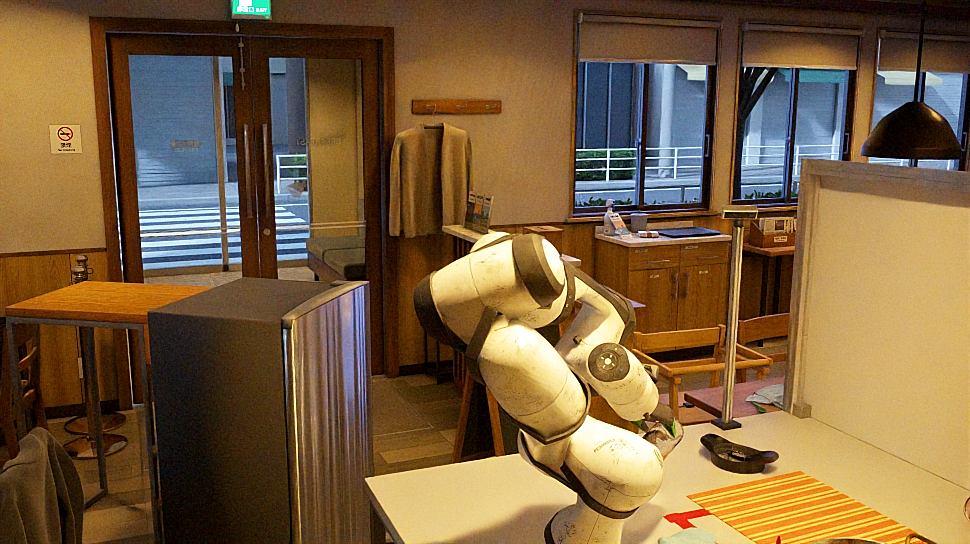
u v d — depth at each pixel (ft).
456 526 5.996
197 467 8.202
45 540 7.577
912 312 6.951
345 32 16.534
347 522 8.805
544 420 3.919
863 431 7.518
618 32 18.891
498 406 11.393
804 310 8.031
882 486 6.633
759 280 21.756
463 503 6.342
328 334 8.157
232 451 8.054
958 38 22.831
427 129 17.292
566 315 4.559
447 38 17.398
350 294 8.571
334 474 8.457
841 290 7.651
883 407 7.293
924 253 6.804
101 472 12.626
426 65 17.326
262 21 15.933
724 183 20.780
